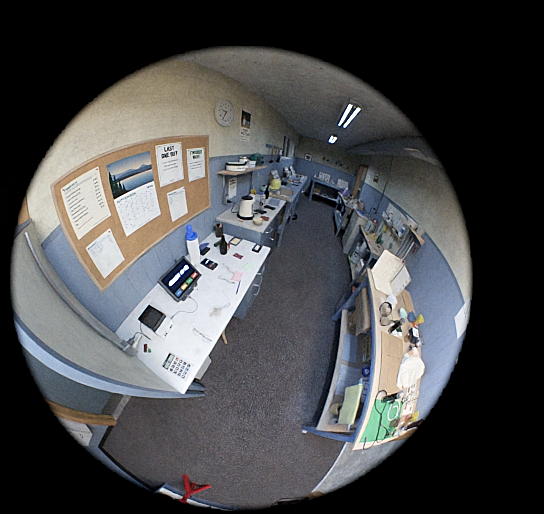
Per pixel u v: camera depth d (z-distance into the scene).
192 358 0.754
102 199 0.455
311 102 0.817
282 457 0.677
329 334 1.619
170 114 0.478
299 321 1.748
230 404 1.112
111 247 0.617
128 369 0.381
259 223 1.410
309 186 5.150
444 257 0.407
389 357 0.575
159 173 0.697
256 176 2.036
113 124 0.248
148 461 0.446
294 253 2.637
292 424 0.949
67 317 0.220
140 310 0.923
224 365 1.382
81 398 0.418
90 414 0.427
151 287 1.046
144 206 0.721
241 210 1.459
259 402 1.133
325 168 4.308
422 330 0.596
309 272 2.331
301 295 2.017
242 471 0.564
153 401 1.019
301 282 2.178
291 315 1.804
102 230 0.529
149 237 0.858
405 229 1.150
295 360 1.425
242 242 1.487
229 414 1.041
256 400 1.147
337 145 3.259
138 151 0.488
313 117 1.392
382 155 1.536
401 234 1.194
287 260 2.494
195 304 0.995
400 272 0.874
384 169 1.606
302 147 4.127
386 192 1.675
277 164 2.731
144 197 0.691
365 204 2.763
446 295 0.350
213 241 1.481
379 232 1.908
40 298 0.104
